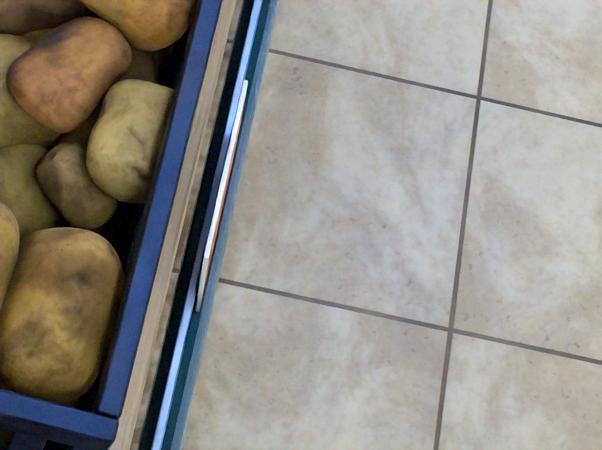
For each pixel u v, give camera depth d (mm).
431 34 1477
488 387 1292
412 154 1401
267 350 1275
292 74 1425
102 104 645
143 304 569
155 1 647
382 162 1391
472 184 1395
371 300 1316
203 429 1229
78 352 569
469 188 1393
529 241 1374
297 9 1465
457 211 1378
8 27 707
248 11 844
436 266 1344
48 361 562
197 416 1234
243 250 1320
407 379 1283
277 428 1241
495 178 1403
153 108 634
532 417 1284
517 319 1330
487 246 1364
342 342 1290
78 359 569
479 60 1471
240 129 803
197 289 751
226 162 695
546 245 1375
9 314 566
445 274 1342
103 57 641
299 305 1302
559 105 1459
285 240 1332
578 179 1418
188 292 721
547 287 1352
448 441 1260
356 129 1405
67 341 566
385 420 1260
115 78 651
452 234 1364
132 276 574
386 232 1354
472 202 1385
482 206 1385
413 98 1434
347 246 1339
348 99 1421
